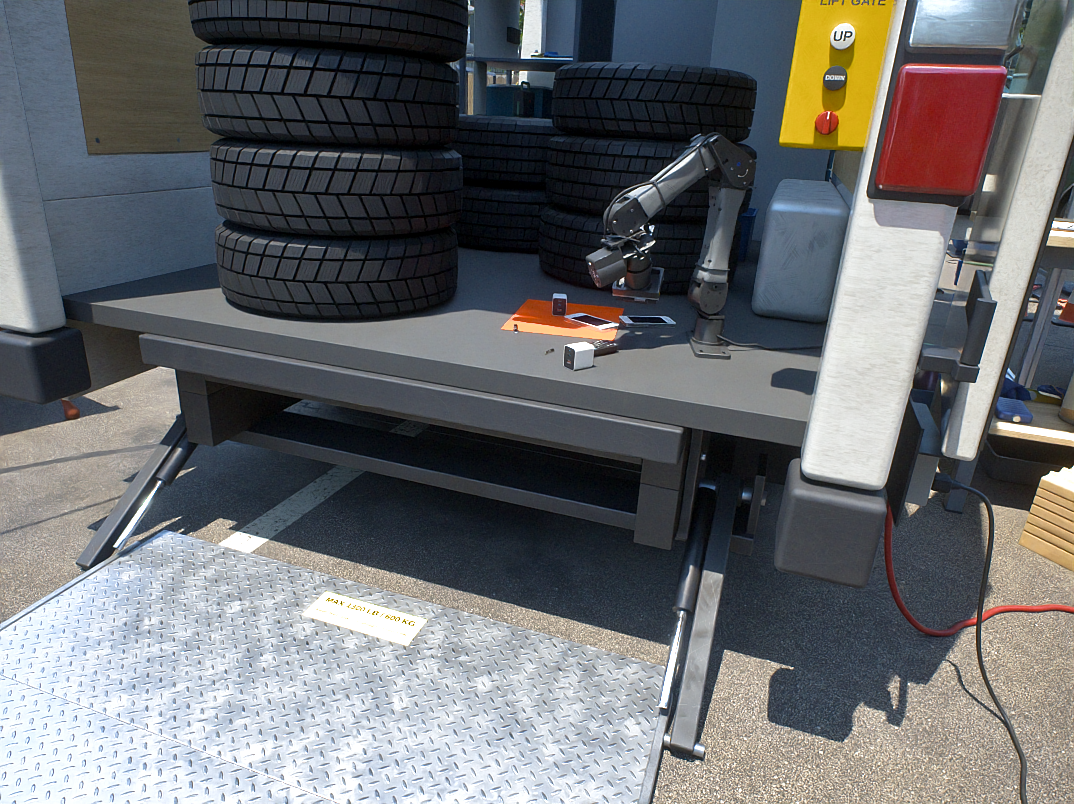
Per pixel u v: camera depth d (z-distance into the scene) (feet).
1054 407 7.677
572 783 3.932
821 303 5.883
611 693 4.570
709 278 4.908
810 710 4.668
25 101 5.081
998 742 4.498
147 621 4.977
